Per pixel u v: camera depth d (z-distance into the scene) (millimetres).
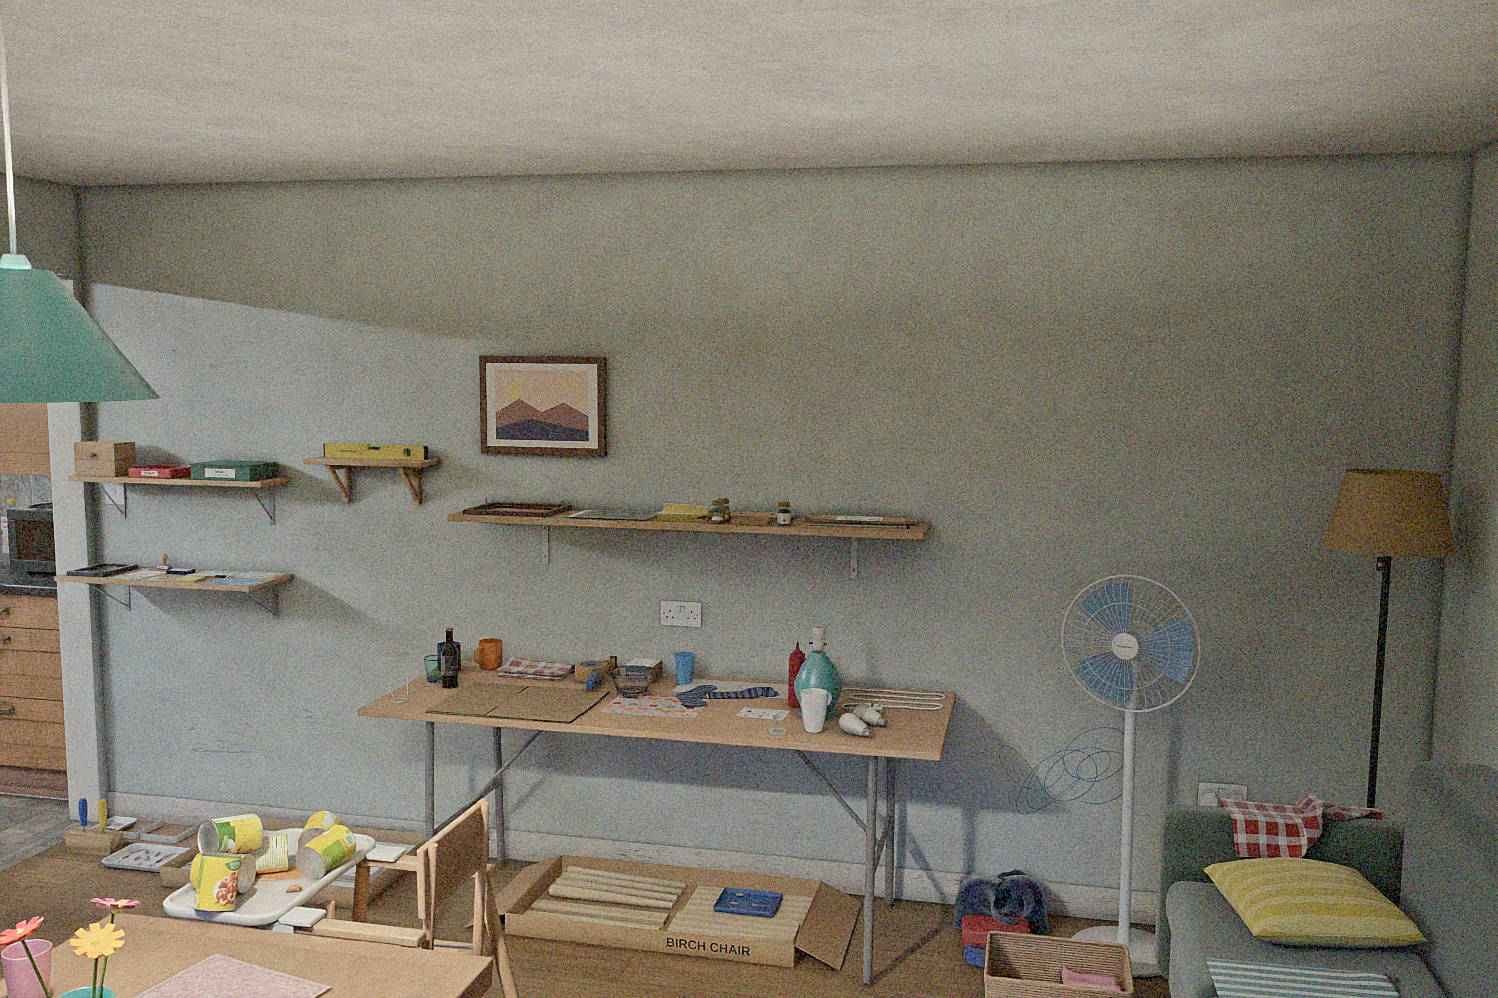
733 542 4378
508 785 4671
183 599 4892
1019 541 4161
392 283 4554
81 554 4913
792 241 4219
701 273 4299
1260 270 3908
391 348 4583
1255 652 4035
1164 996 3724
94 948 1715
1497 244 3522
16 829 4948
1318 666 3997
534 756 4634
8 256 1687
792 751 4413
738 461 4342
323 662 4786
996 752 4255
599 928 4012
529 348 4466
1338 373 3891
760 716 3935
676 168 4201
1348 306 3864
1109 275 4008
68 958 2315
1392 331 3845
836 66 2701
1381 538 3554
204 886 2478
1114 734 4161
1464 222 3769
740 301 4280
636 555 4462
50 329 1647
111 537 4933
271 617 4814
